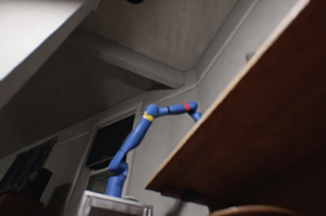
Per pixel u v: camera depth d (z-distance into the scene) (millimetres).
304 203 791
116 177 1174
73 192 2602
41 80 3311
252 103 644
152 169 2153
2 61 954
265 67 556
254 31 1872
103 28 2697
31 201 2473
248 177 951
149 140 2490
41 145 4176
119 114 3266
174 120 2491
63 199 2613
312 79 576
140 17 2584
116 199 905
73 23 1616
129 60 2699
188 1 2439
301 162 853
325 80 577
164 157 2175
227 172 927
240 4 2335
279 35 495
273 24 1647
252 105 650
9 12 1210
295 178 858
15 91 1062
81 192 2685
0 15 1159
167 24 2631
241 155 835
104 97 3509
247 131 734
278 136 747
